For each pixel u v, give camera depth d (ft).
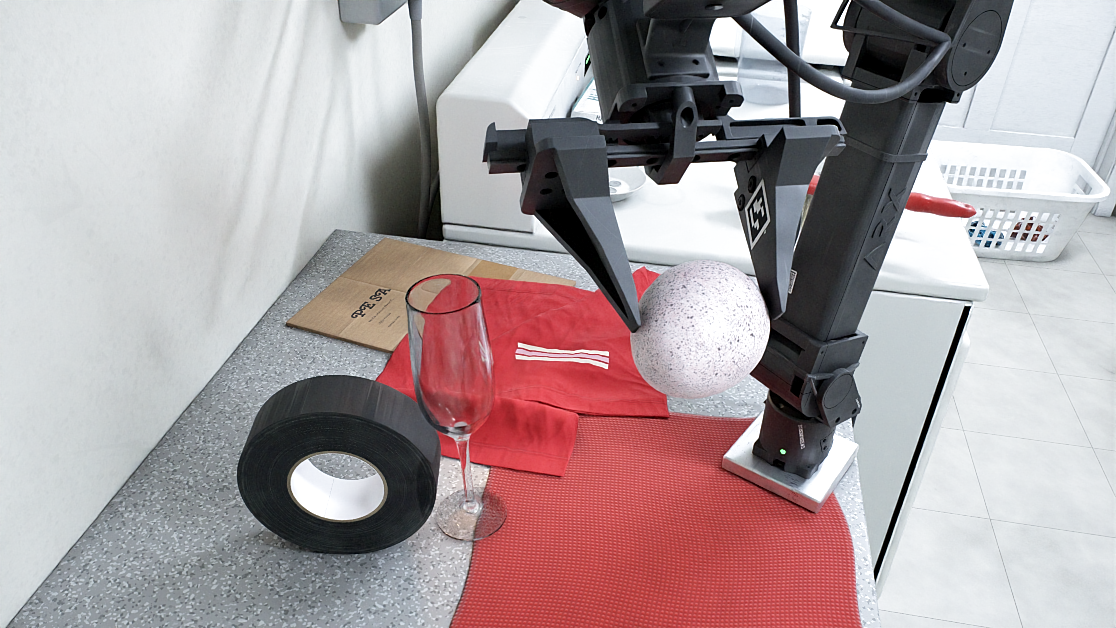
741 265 3.574
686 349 1.180
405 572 2.231
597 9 1.380
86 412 2.275
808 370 2.198
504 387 2.816
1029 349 8.304
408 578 2.216
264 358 2.951
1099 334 8.544
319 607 2.137
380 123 4.100
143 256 2.432
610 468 2.558
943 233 3.784
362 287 3.305
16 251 1.967
